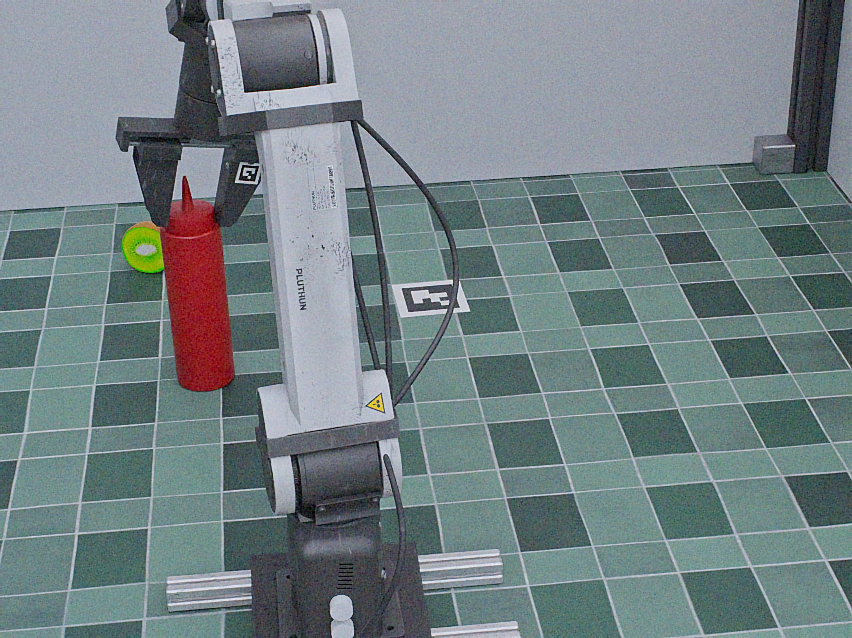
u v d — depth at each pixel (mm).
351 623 1179
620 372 1570
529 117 1932
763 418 1494
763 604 1264
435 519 1369
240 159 1449
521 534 1349
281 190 1101
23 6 1804
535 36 1886
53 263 1795
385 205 1908
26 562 1329
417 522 1366
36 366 1602
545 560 1318
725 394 1531
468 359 1597
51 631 1254
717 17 1899
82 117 1872
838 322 1646
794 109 1948
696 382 1551
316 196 1107
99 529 1366
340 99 1123
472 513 1375
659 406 1515
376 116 1911
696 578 1294
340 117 1103
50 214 1905
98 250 1821
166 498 1403
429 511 1379
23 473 1441
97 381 1575
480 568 1282
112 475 1435
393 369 1583
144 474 1436
